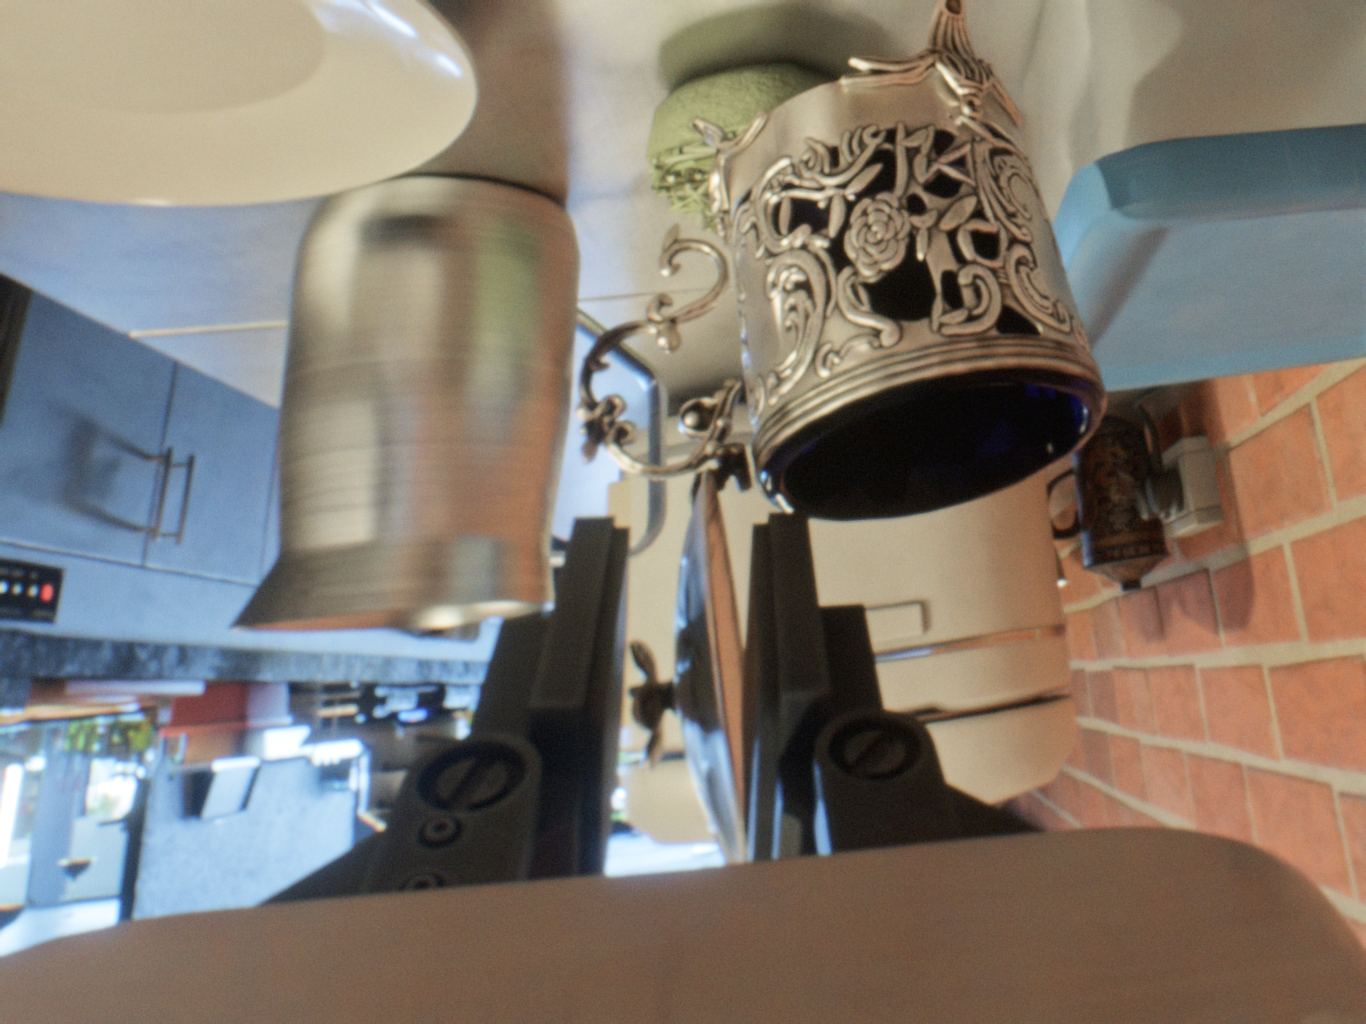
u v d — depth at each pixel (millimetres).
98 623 1882
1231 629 973
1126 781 1425
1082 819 1768
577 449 896
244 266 481
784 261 174
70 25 300
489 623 3966
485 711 118
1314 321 407
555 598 127
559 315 443
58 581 1787
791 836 111
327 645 2733
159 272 473
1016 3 384
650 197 479
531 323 426
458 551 378
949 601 732
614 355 487
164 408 2148
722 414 174
